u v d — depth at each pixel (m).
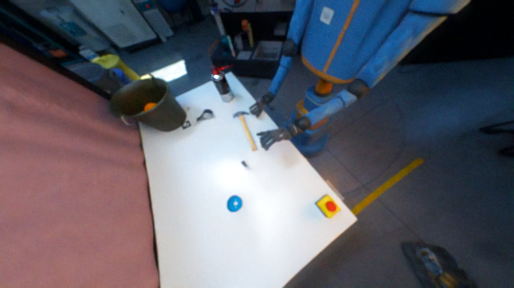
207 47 2.918
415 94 1.767
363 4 0.455
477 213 1.173
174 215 0.638
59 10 2.533
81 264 0.411
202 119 0.907
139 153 0.795
